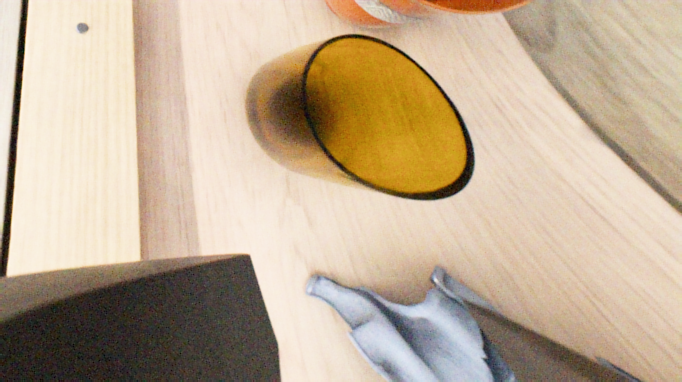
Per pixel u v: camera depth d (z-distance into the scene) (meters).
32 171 0.200
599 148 0.291
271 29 0.290
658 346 0.259
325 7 0.304
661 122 0.327
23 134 0.206
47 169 0.201
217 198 0.243
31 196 0.196
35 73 0.218
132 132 0.214
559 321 0.254
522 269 0.259
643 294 0.266
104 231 0.195
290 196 0.250
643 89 0.330
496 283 0.254
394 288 0.243
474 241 0.259
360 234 0.249
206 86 0.268
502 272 0.257
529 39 0.361
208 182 0.246
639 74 0.331
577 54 0.345
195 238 0.234
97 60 0.225
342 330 0.232
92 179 0.203
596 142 0.292
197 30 0.282
